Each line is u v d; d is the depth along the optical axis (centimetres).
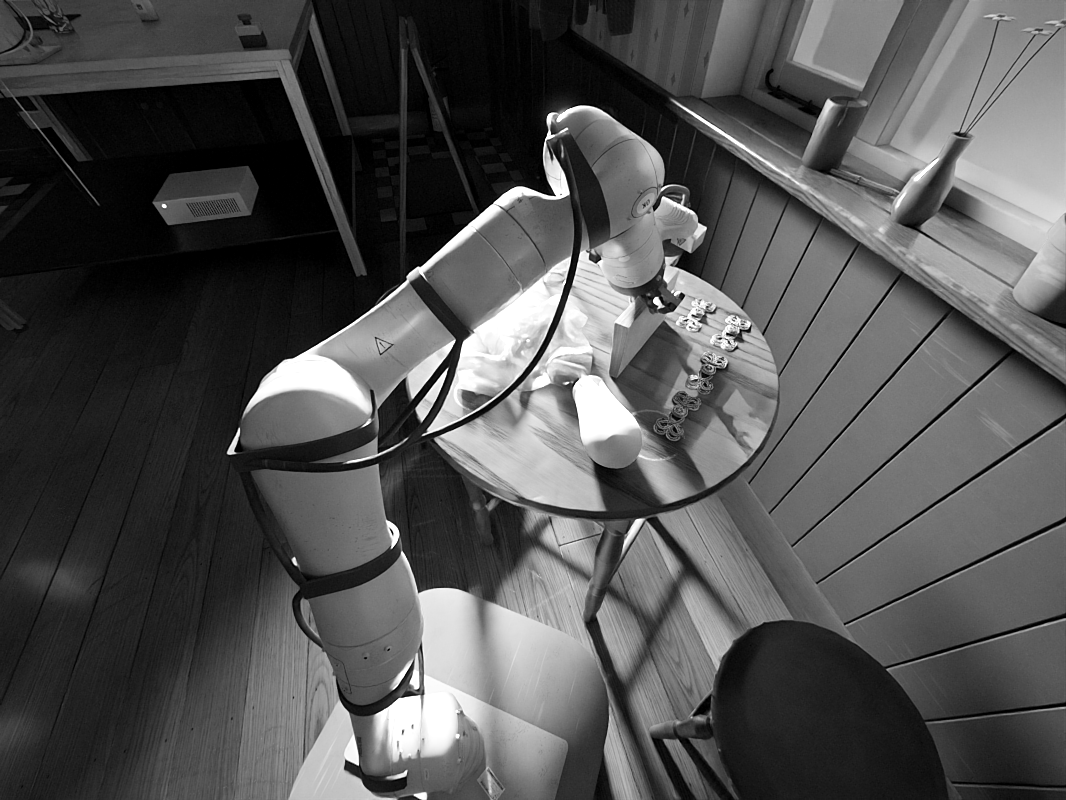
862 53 83.3
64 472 142.6
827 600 103.4
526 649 83.5
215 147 274.2
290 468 29.2
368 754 45.3
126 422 155.8
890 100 76.7
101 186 224.1
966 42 67.7
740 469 58.8
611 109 128.2
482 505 107.3
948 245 63.8
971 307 56.5
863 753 61.2
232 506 134.9
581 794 70.2
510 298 35.3
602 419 54.4
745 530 126.9
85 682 105.2
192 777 94.1
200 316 193.9
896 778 59.5
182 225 198.8
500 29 257.4
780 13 93.6
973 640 72.6
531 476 57.7
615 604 116.8
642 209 35.4
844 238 79.0
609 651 109.7
